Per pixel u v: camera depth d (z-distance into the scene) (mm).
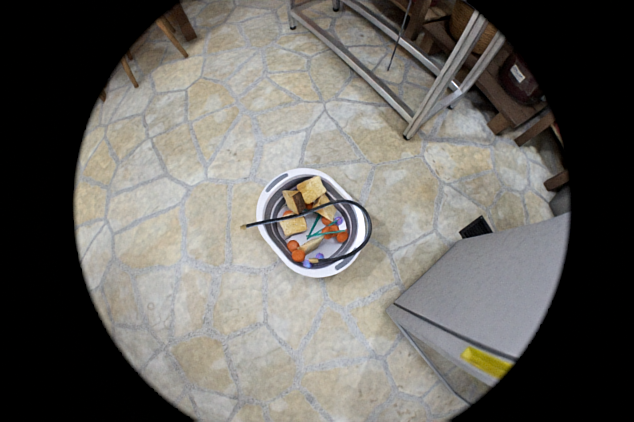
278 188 849
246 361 797
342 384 779
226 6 1352
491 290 459
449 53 1053
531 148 1064
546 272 350
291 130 1066
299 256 787
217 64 1186
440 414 734
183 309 843
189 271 885
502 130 1052
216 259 900
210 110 1098
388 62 1194
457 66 610
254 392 765
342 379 784
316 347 816
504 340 309
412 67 1189
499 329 341
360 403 758
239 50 1216
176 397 741
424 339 514
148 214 948
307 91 1129
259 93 1125
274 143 1046
